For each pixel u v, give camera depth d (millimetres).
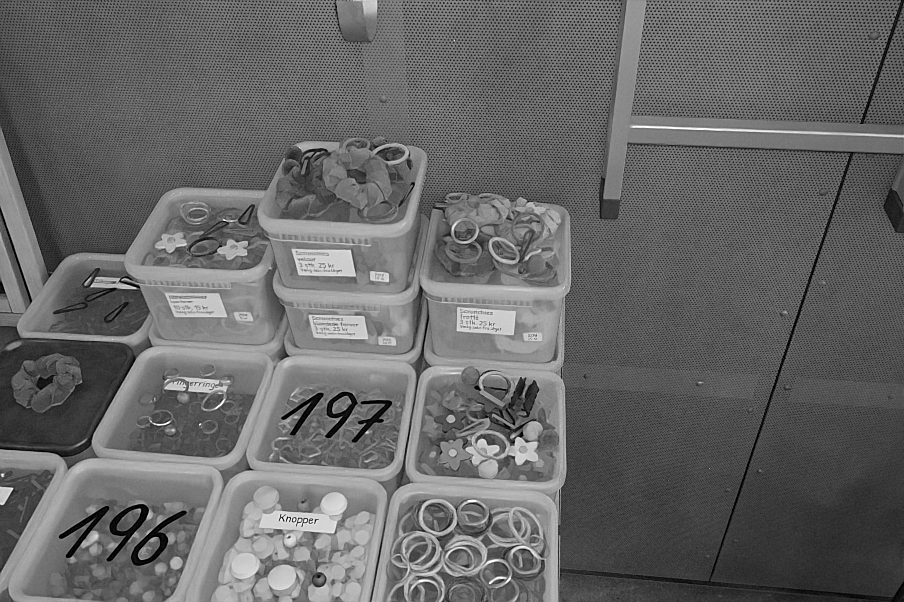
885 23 1022
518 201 1173
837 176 1163
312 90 1166
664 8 1040
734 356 1398
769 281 1291
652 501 1671
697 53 1072
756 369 1412
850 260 1250
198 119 1216
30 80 1205
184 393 1116
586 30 1068
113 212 1345
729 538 1721
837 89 1082
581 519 1735
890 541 1670
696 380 1442
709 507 1663
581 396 1500
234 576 906
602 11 1050
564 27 1069
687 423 1515
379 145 1130
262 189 1284
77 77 1193
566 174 1208
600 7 1048
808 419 1474
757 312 1333
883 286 1273
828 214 1203
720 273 1291
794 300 1309
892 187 1145
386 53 1117
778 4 1021
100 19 1132
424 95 1152
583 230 1268
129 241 1381
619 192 1132
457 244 1118
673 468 1599
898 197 1128
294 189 1068
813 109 1103
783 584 1805
